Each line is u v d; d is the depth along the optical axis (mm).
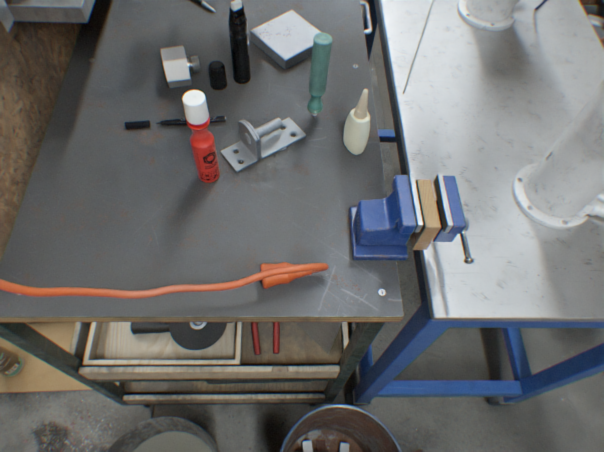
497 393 1168
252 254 617
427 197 572
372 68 2071
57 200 648
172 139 713
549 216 717
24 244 611
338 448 1271
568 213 704
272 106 757
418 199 559
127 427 1284
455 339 1450
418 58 908
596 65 918
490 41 943
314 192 673
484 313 642
